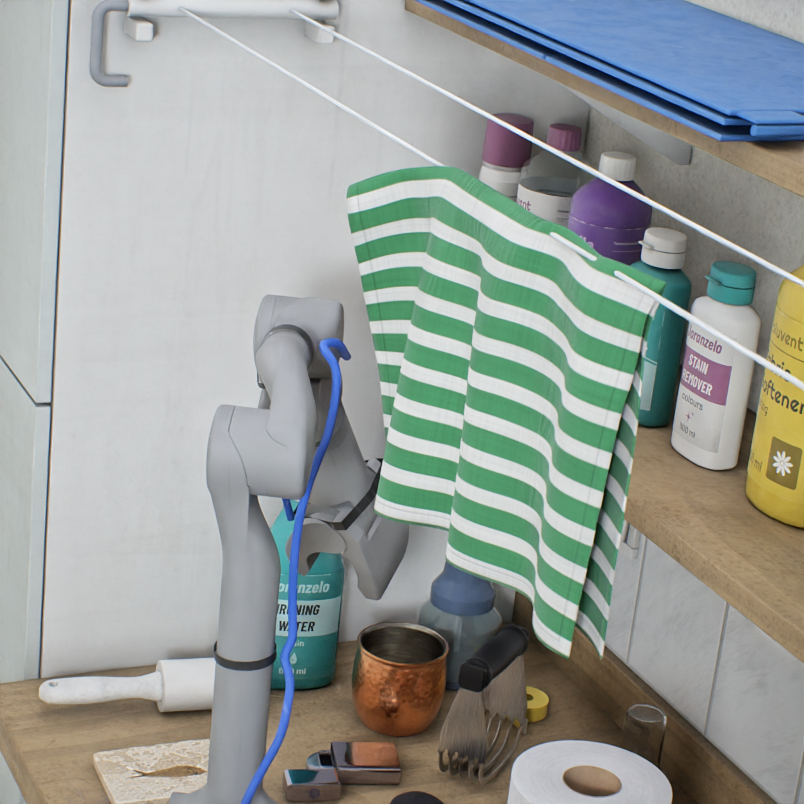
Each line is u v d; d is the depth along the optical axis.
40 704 2.048
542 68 1.754
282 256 2.041
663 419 1.820
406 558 2.237
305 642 2.106
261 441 1.505
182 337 2.027
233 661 1.579
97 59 1.857
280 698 2.108
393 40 2.006
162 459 2.067
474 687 1.927
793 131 1.465
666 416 1.820
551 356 1.275
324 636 2.111
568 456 1.236
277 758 1.996
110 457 2.041
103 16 1.846
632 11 1.837
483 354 1.313
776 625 1.489
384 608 2.249
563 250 1.262
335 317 1.710
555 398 1.271
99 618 2.102
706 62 1.634
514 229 1.291
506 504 1.328
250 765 1.620
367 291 1.459
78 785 1.915
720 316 1.700
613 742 2.092
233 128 1.969
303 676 2.120
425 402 1.394
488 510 1.336
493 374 1.311
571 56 1.657
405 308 1.458
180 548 2.113
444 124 2.064
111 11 1.877
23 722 2.012
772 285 1.859
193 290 2.013
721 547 1.588
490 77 2.066
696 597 1.998
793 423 1.615
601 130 2.115
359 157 2.037
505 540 1.334
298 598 2.086
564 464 1.240
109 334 1.992
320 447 1.625
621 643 2.132
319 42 1.931
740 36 1.768
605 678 2.142
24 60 1.951
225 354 2.054
